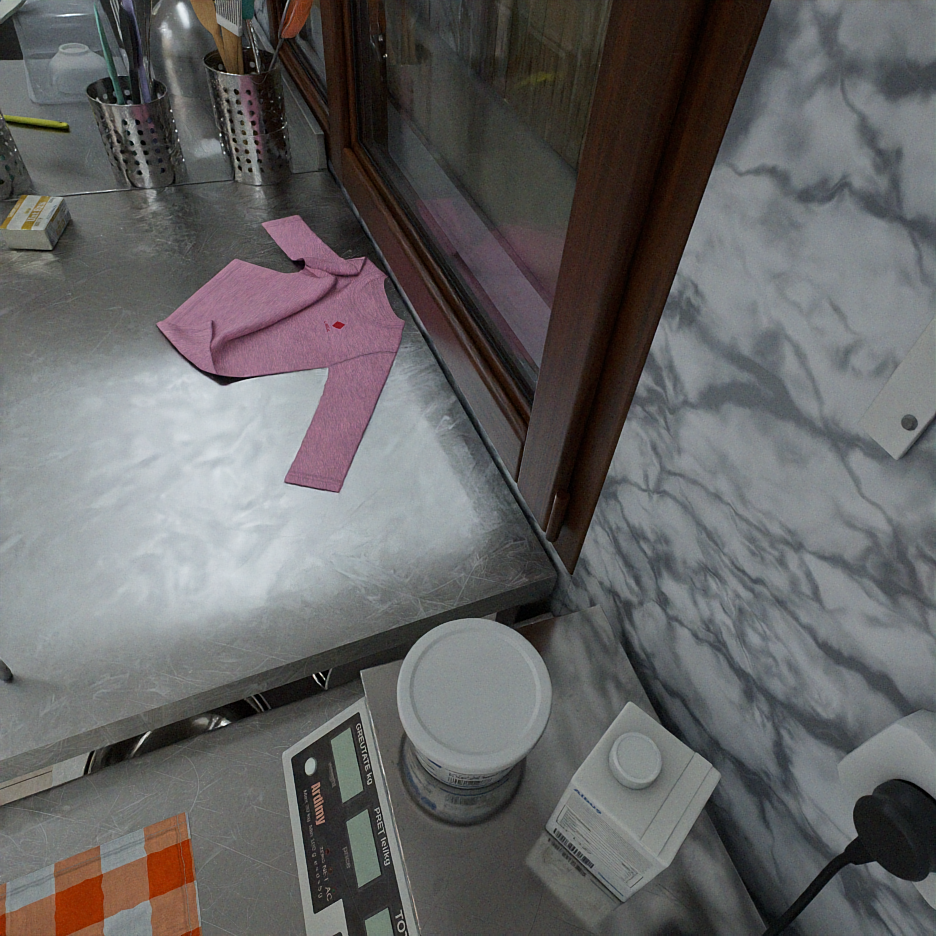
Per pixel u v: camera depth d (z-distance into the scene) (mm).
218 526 747
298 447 831
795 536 409
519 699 505
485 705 500
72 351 912
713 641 514
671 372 481
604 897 494
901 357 319
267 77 1127
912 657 355
